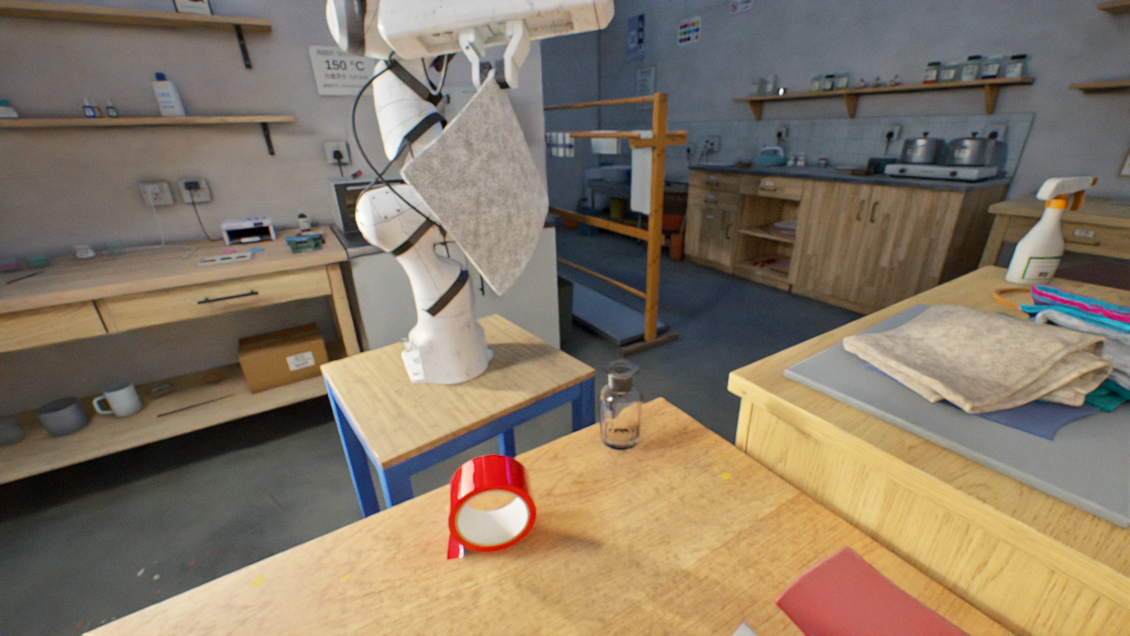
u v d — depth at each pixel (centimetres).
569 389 94.0
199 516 156.6
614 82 541.0
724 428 194.0
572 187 592.1
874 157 301.4
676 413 77.6
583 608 46.7
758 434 67.4
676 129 474.8
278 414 212.2
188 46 172.6
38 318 132.9
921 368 61.2
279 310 217.0
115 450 155.1
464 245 38.7
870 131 322.5
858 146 331.3
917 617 44.9
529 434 193.6
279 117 181.2
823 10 331.1
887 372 63.8
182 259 162.9
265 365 183.4
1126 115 225.7
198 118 168.8
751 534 54.5
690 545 53.3
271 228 187.2
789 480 64.5
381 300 184.1
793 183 317.6
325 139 204.9
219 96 181.7
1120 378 55.9
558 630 44.8
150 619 46.8
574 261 437.0
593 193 543.6
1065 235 212.9
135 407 173.2
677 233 444.1
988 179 259.4
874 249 282.7
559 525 56.5
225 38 177.2
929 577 50.9
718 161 439.9
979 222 262.8
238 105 185.6
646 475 64.1
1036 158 255.8
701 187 388.1
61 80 158.8
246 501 162.5
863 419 56.7
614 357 255.4
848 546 52.7
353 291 193.3
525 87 244.9
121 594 130.7
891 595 47.1
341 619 46.3
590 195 572.8
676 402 212.9
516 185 41.6
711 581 49.1
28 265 160.7
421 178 35.2
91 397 185.0
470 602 47.6
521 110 247.7
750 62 388.5
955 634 43.4
